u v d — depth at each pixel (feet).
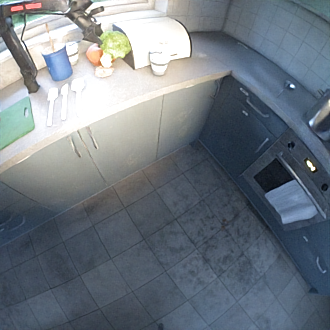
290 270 3.587
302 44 2.526
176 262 3.724
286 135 2.494
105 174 3.488
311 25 2.057
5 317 2.156
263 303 3.137
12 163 1.590
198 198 4.614
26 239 3.497
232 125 3.751
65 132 1.844
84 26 1.585
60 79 2.220
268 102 2.528
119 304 3.071
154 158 4.325
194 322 2.938
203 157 5.302
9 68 2.016
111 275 3.422
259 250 3.932
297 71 3.029
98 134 2.432
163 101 2.719
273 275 3.545
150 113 2.782
